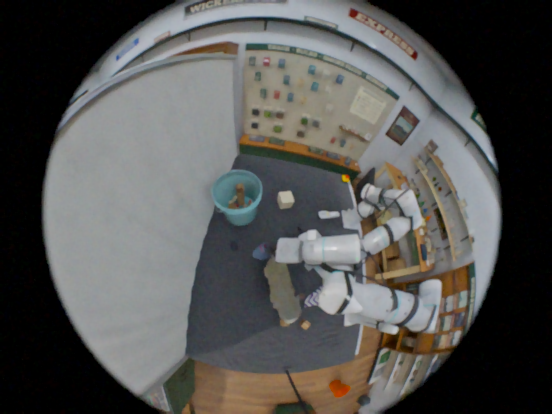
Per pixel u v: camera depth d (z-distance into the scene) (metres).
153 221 0.361
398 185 1.398
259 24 0.486
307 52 0.819
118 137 0.143
